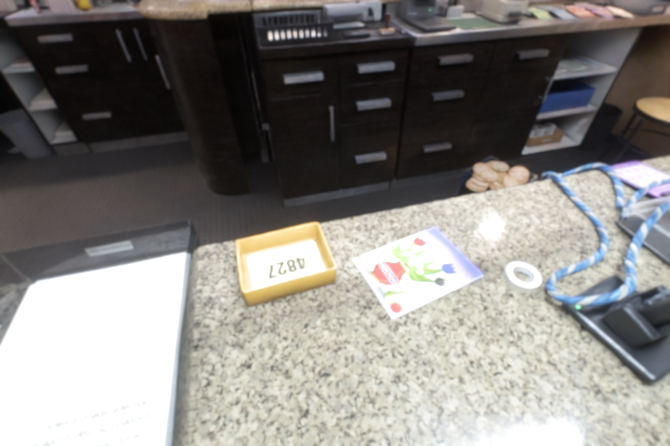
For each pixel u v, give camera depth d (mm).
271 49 1249
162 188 2013
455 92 1588
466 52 1498
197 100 1568
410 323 424
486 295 455
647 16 1610
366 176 1806
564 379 371
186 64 1459
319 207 1866
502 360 388
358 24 1472
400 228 557
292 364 386
